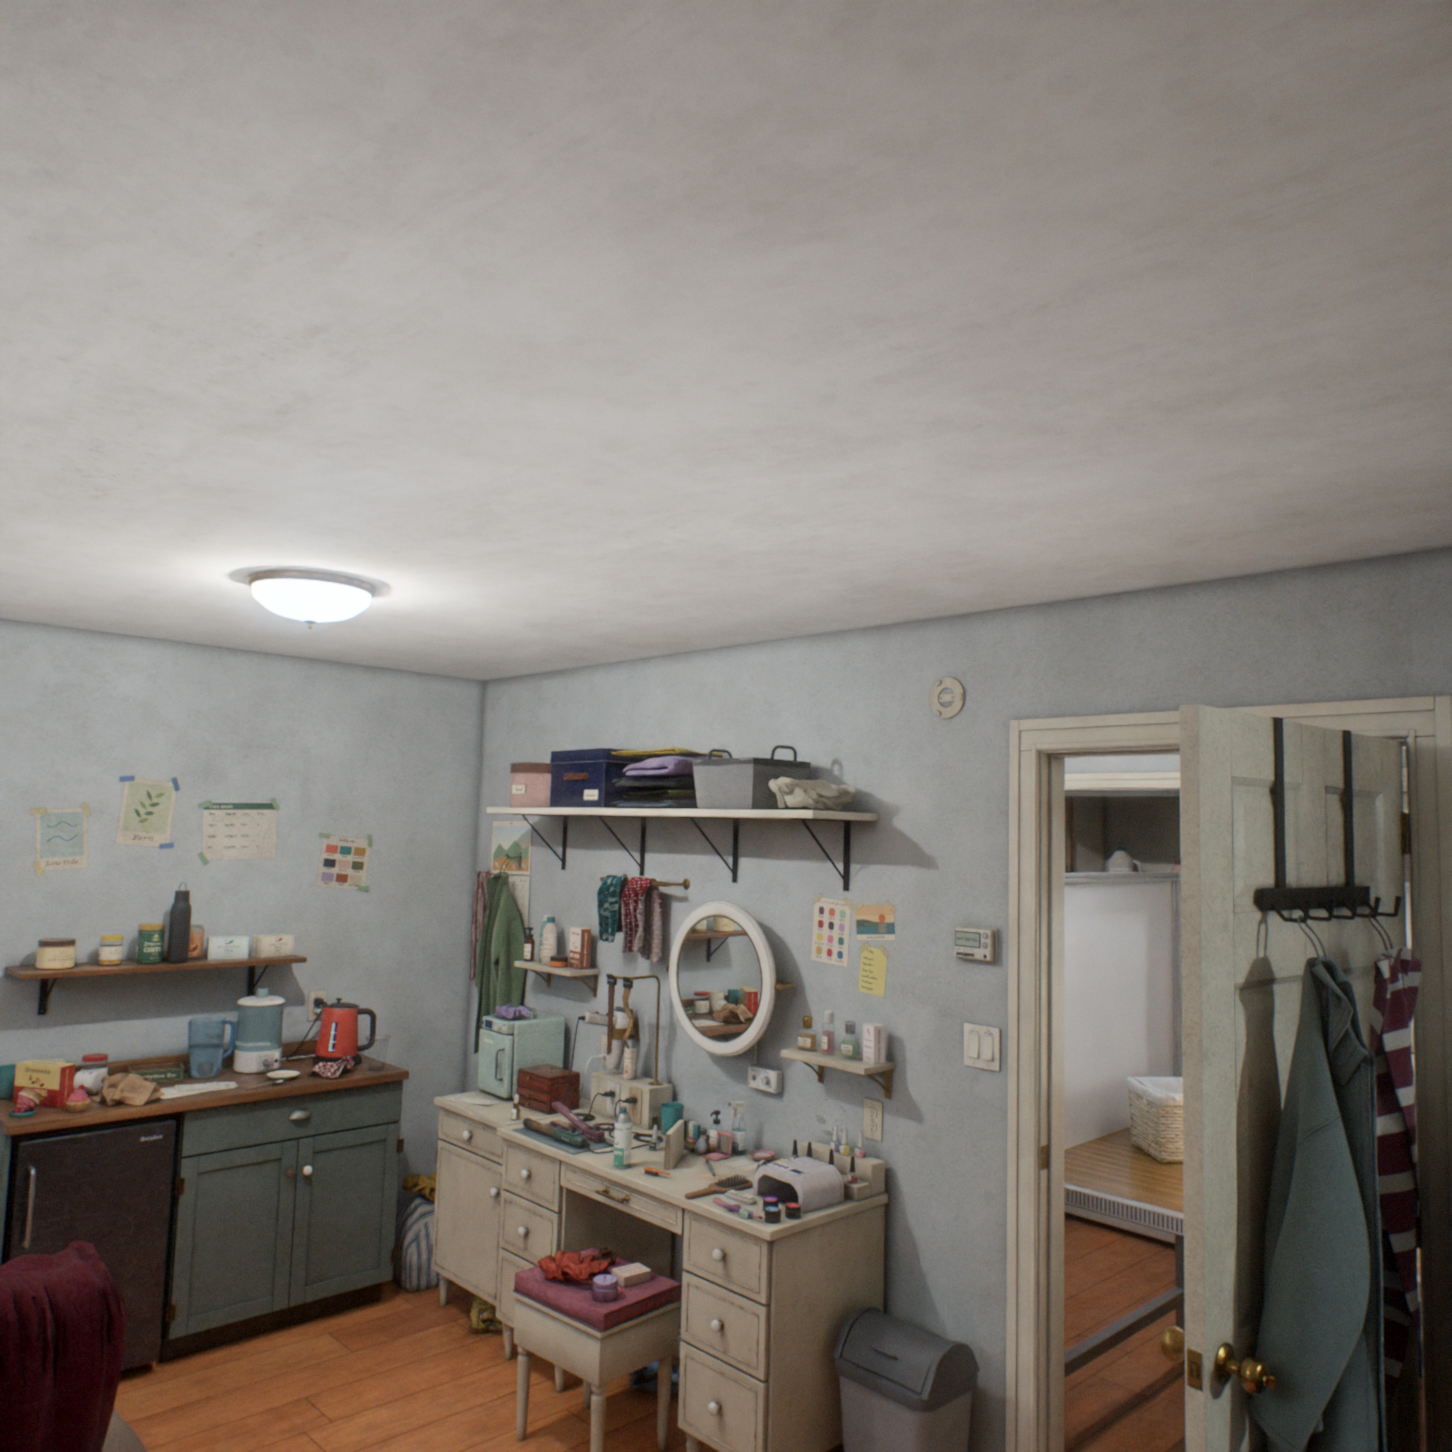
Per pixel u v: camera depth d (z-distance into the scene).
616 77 0.983
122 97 1.029
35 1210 3.433
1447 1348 2.294
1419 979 2.155
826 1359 3.099
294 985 4.502
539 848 4.748
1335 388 1.604
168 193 1.186
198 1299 3.764
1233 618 2.744
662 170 1.120
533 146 1.086
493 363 1.601
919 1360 2.909
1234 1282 1.871
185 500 2.342
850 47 0.937
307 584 2.980
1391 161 1.070
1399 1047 2.081
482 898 4.924
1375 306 1.358
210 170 1.142
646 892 4.098
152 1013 4.136
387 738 4.828
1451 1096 2.322
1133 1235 5.208
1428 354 1.485
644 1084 3.988
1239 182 1.112
